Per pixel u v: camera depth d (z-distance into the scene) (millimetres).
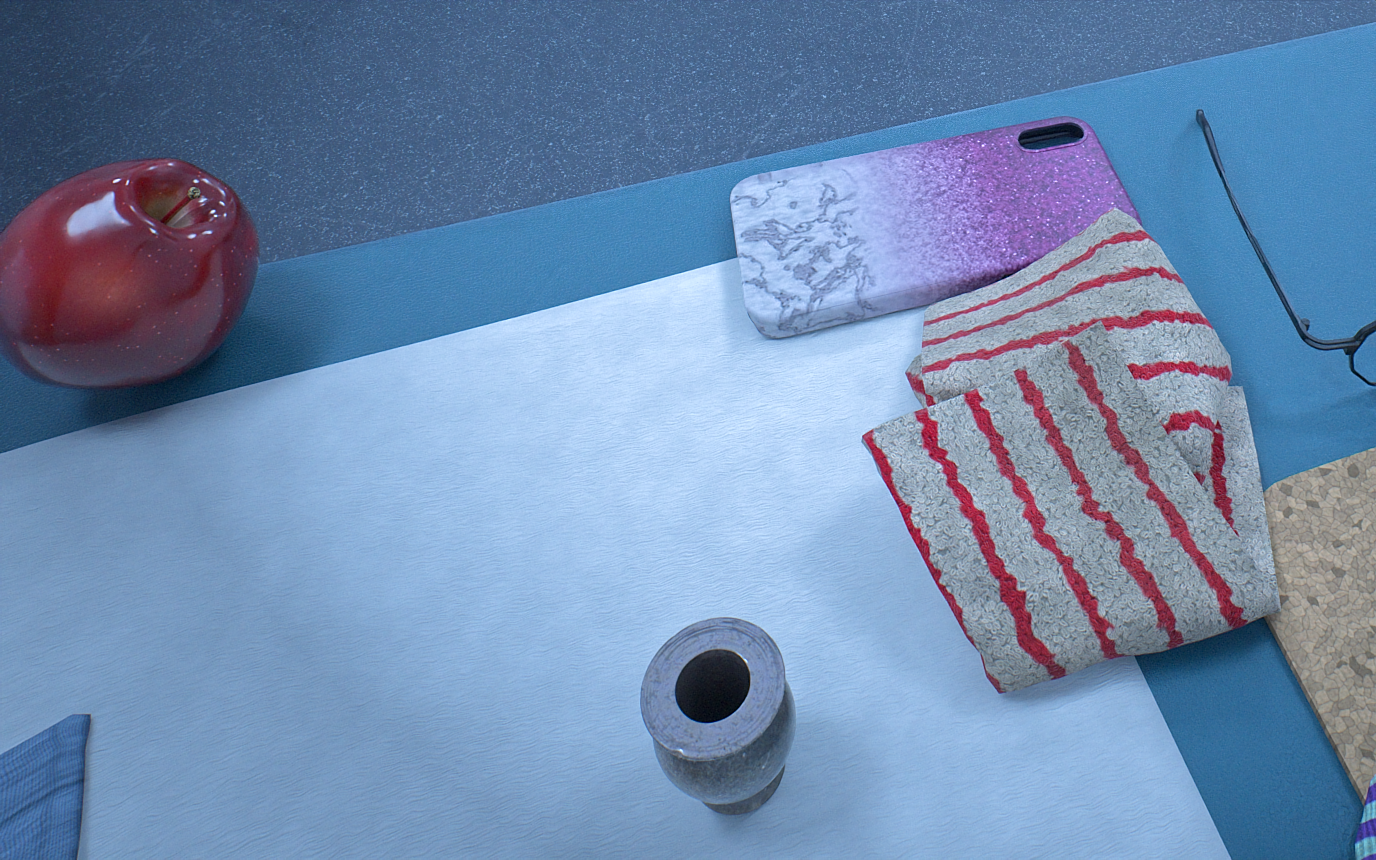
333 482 383
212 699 328
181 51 1457
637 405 411
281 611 347
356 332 434
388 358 424
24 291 368
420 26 1508
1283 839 305
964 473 353
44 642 343
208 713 325
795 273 445
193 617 346
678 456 395
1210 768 319
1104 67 1460
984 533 342
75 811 310
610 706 328
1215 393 388
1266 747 324
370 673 333
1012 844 302
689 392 415
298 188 1267
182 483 380
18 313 368
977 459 357
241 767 315
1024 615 331
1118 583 338
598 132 1349
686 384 418
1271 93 556
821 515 378
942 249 456
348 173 1288
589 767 315
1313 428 409
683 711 292
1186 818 308
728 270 461
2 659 341
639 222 483
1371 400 418
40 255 370
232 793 311
